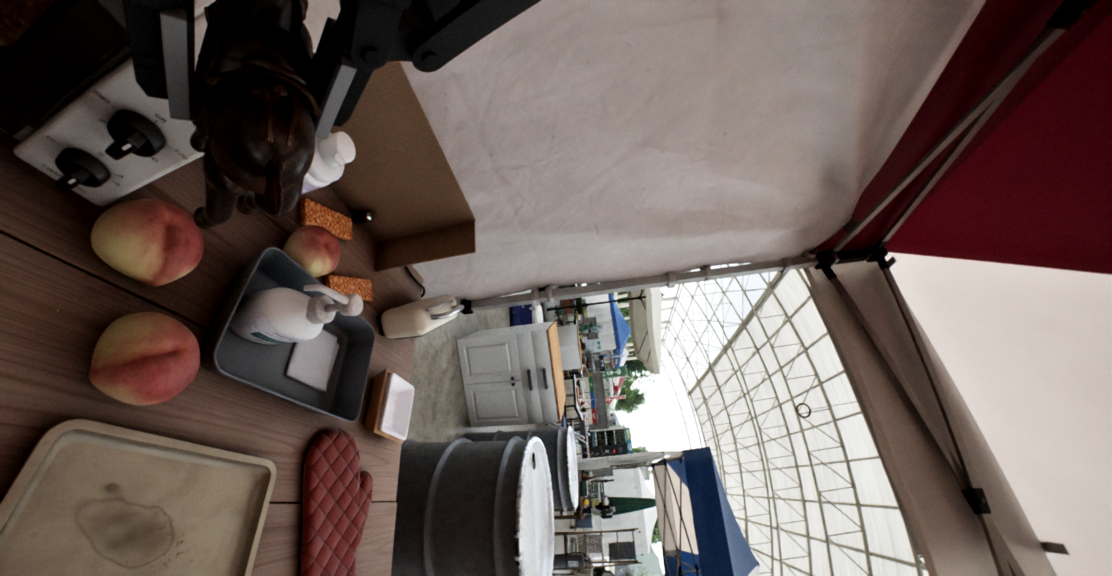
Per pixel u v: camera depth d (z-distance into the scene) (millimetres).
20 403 171
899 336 836
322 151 337
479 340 2705
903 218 806
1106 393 465
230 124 71
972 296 712
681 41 497
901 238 880
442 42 91
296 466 411
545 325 2945
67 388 198
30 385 178
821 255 977
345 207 592
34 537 164
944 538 592
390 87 415
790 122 617
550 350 2616
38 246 188
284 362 419
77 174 168
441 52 95
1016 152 542
